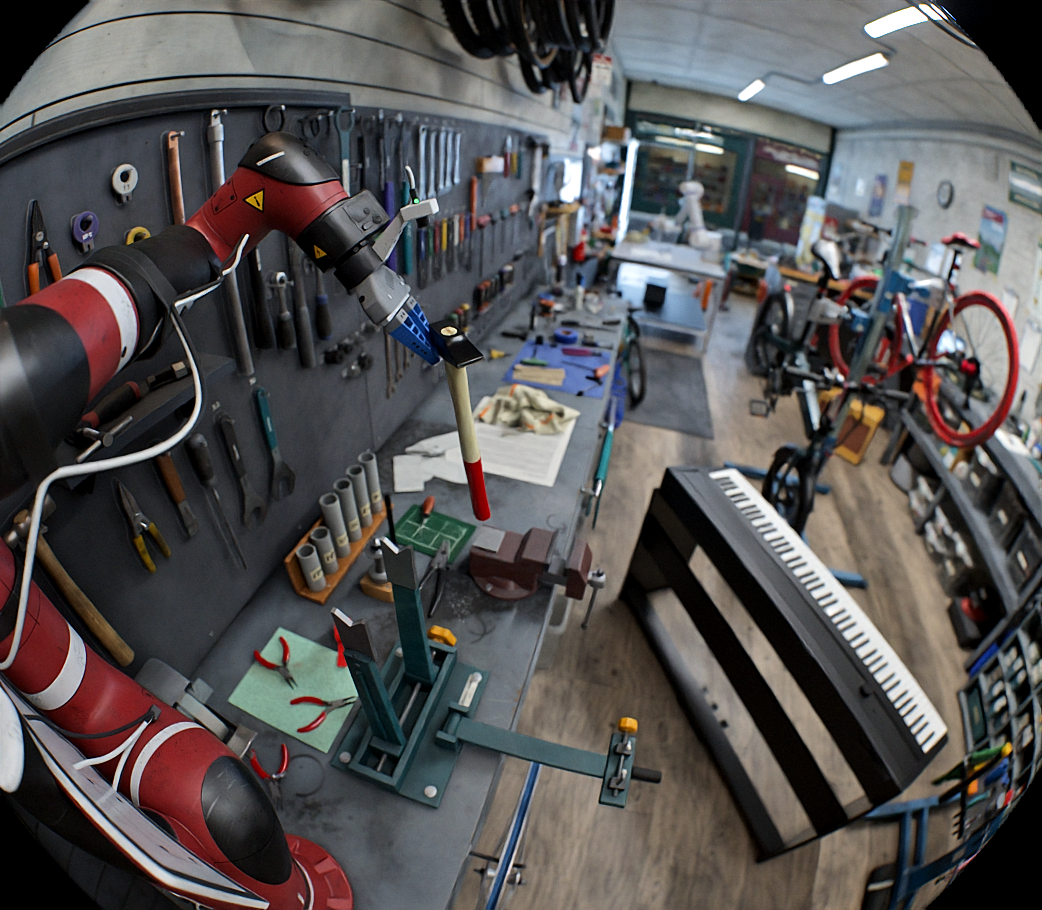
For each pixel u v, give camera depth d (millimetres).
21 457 159
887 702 893
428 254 1324
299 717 705
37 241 312
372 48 809
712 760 1450
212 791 303
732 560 1338
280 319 790
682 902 1012
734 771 1336
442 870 526
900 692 926
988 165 1950
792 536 1439
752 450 3170
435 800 612
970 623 1724
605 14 1661
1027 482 1426
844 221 4986
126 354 273
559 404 1647
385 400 1311
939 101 2017
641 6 2590
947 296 1505
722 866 1104
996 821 431
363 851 535
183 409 628
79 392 207
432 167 1187
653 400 3657
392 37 855
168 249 338
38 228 307
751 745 1486
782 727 1116
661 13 2666
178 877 133
